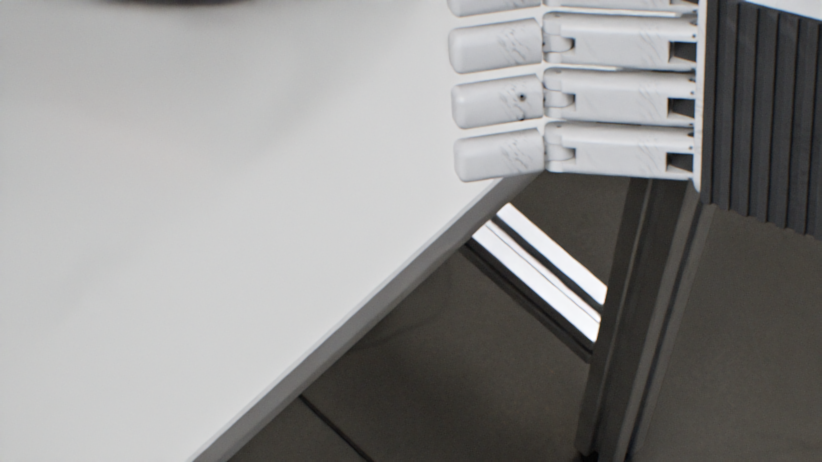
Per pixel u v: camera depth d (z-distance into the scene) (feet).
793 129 2.044
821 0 1.986
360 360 5.257
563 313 4.543
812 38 1.974
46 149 2.673
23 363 2.551
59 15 2.756
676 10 2.101
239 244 2.623
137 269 2.606
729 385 5.245
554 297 4.559
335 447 5.160
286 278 2.604
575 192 5.464
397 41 2.749
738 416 5.211
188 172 2.663
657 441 5.180
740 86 2.062
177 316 2.580
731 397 5.232
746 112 2.066
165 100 2.706
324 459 5.146
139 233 2.627
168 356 2.558
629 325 4.365
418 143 2.686
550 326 4.637
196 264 2.610
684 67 2.133
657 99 2.159
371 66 2.732
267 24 2.756
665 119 2.170
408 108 2.707
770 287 5.359
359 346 5.273
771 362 5.273
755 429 5.198
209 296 2.592
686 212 3.742
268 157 2.674
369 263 2.615
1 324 2.572
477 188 2.661
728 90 2.068
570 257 4.600
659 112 2.167
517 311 5.320
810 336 5.305
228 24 2.755
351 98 2.712
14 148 2.673
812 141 2.034
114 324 2.575
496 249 4.605
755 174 2.101
